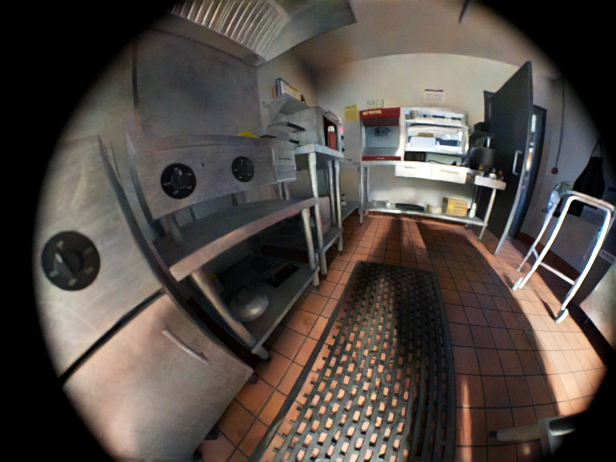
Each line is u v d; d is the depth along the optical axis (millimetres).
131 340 101
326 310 834
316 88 1487
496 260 1015
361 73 1172
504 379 278
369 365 524
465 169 1058
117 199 87
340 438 284
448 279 924
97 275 67
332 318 770
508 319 504
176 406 138
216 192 321
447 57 592
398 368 489
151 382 111
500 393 242
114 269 94
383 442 254
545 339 284
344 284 1021
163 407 112
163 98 269
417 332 620
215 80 456
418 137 2138
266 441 262
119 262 102
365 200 2303
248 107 793
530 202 1009
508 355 351
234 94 634
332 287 1005
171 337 151
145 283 145
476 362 402
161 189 187
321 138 956
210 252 273
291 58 870
